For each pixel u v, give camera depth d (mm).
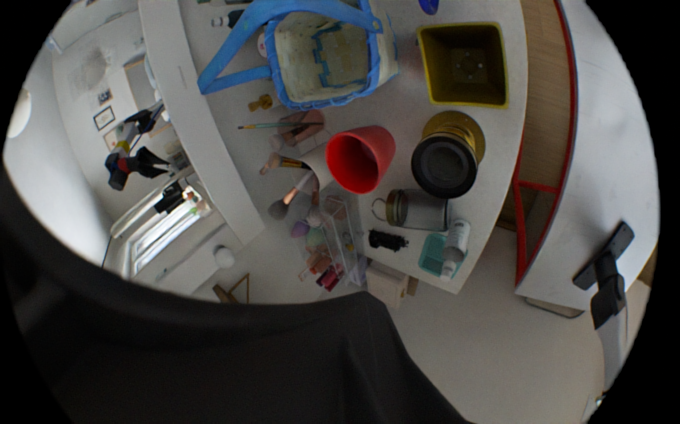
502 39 78
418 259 464
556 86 309
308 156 373
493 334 491
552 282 237
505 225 836
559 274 217
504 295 586
